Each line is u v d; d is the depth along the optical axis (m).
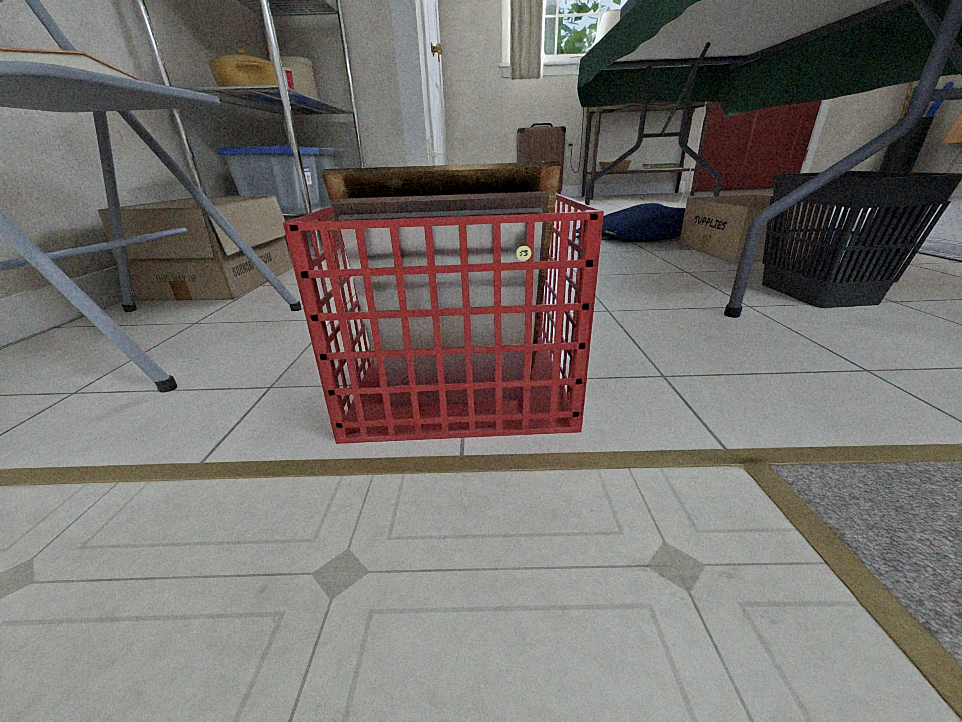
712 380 0.671
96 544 0.417
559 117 3.418
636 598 0.348
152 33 1.285
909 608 0.335
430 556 0.390
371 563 0.386
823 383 0.652
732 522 0.415
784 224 1.019
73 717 0.287
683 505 0.437
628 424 0.569
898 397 0.610
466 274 0.452
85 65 0.614
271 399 0.661
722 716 0.275
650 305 1.008
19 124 0.955
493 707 0.282
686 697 0.285
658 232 1.678
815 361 0.719
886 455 0.493
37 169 0.988
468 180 0.460
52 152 1.024
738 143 3.513
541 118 3.420
